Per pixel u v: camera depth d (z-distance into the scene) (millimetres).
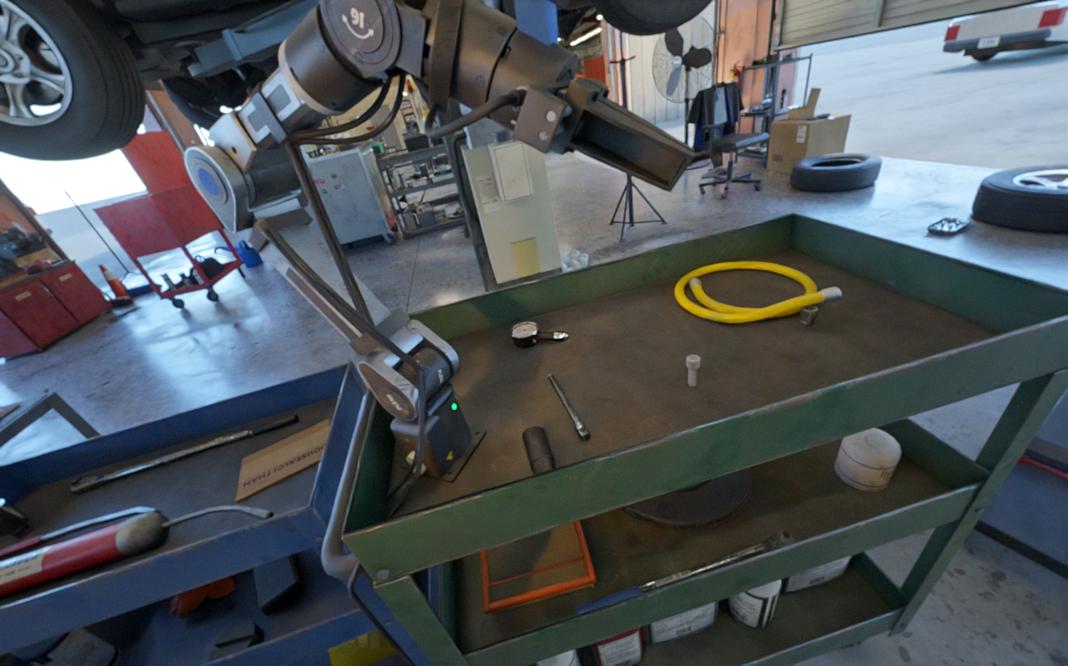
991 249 2241
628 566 652
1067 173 2438
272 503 711
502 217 1121
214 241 7511
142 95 1698
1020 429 516
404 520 371
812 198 3450
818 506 675
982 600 958
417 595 427
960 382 443
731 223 3317
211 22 1641
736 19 5065
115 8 1483
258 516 661
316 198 361
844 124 3832
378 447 509
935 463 671
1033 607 930
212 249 6846
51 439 2441
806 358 560
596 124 252
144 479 836
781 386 525
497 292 774
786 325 633
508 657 545
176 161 4059
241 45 1555
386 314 473
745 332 638
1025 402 531
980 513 620
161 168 3827
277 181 407
